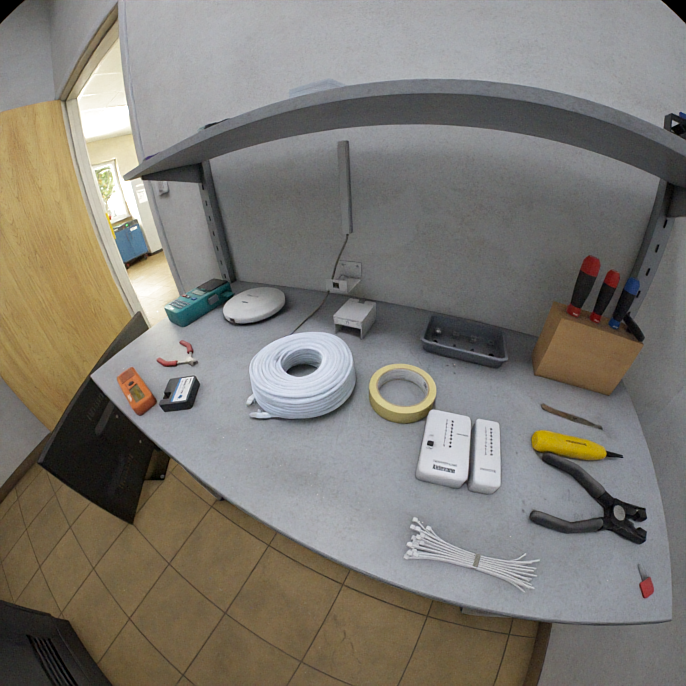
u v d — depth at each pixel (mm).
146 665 410
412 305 625
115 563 709
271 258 722
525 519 238
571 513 227
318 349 426
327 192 532
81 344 1240
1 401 808
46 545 656
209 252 817
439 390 413
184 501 994
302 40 306
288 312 635
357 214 539
